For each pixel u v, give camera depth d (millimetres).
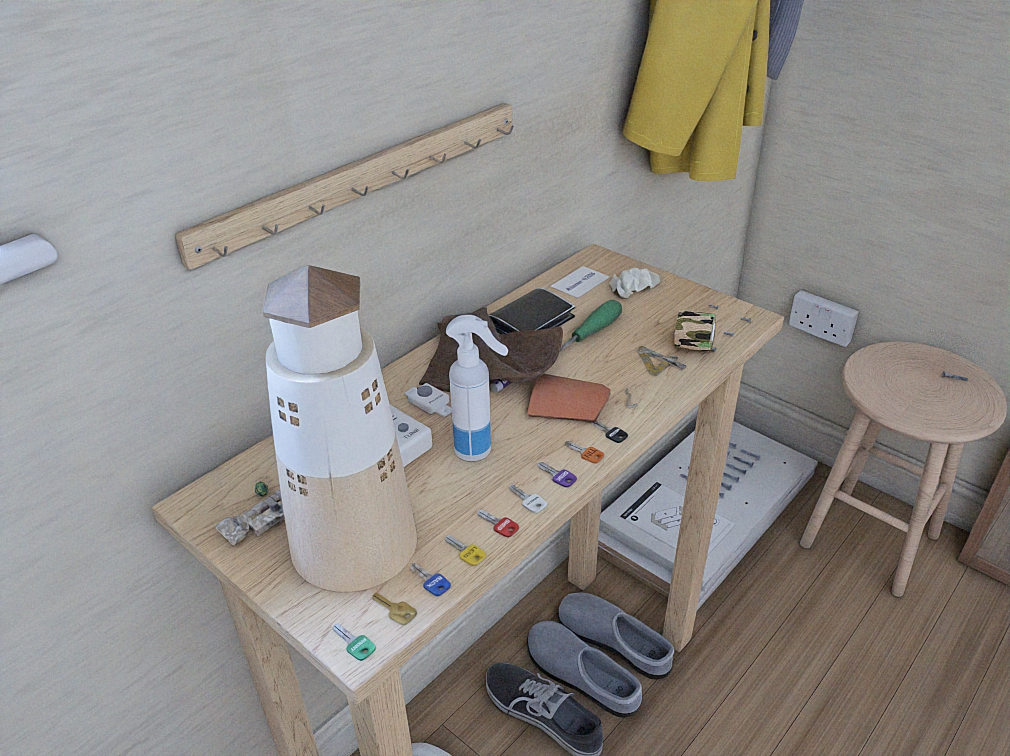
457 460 1029
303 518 824
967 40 1514
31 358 820
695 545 1532
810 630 1753
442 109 1110
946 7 1512
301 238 1019
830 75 1716
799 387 2126
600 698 1600
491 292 1349
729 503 1942
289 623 839
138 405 935
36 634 946
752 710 1608
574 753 1531
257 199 949
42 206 771
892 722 1579
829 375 2050
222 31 837
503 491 986
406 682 1597
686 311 1196
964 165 1620
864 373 1713
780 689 1643
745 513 1916
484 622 1743
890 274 1827
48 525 906
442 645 1646
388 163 1055
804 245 1936
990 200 1617
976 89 1542
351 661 803
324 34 928
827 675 1665
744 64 1366
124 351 896
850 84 1697
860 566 1888
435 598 863
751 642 1733
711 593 1833
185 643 1136
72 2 719
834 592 1831
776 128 1850
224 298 968
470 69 1120
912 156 1680
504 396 1129
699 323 1174
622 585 1858
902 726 1571
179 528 943
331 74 957
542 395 1102
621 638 1674
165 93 818
